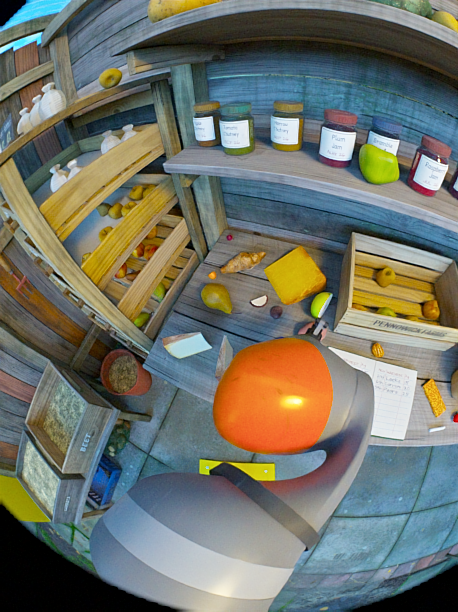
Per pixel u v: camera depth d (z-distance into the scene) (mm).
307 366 179
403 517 519
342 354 555
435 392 442
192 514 58
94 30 294
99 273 478
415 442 372
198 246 897
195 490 77
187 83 437
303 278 689
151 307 859
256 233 913
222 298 625
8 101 235
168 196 679
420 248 674
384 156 303
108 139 504
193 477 93
